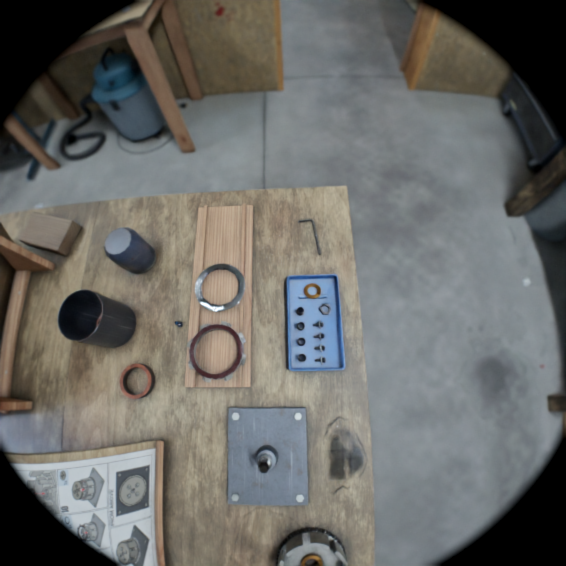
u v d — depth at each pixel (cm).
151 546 44.8
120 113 156.3
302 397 54.3
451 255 152.0
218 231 65.4
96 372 57.5
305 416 52.6
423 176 168.3
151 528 46.1
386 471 122.2
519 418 124.5
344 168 172.3
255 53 168.4
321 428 52.5
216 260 63.2
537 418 123.5
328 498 48.6
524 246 151.6
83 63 159.9
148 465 49.2
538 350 133.8
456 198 162.8
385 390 133.2
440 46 156.3
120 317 54.5
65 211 70.5
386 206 162.9
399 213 161.2
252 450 51.1
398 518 115.3
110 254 55.0
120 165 182.6
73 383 56.9
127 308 59.3
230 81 188.0
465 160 171.1
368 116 184.9
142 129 172.1
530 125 152.7
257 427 52.3
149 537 45.2
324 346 55.5
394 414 129.6
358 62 203.7
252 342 58.0
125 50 157.5
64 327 49.9
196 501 49.3
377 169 171.1
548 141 139.7
